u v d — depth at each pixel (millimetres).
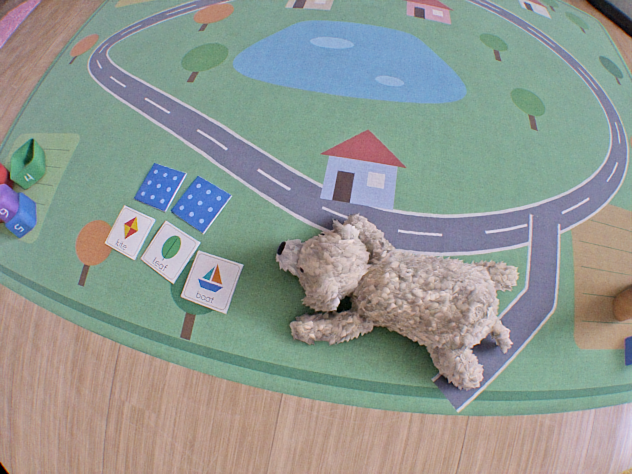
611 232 389
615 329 336
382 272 312
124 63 527
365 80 483
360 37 525
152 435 310
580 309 351
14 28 728
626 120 477
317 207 407
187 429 316
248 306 365
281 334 353
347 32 530
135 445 303
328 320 332
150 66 516
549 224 395
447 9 570
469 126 452
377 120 454
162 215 406
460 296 293
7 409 296
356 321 327
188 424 318
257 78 489
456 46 521
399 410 323
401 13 557
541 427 303
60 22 659
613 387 305
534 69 510
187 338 351
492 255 381
